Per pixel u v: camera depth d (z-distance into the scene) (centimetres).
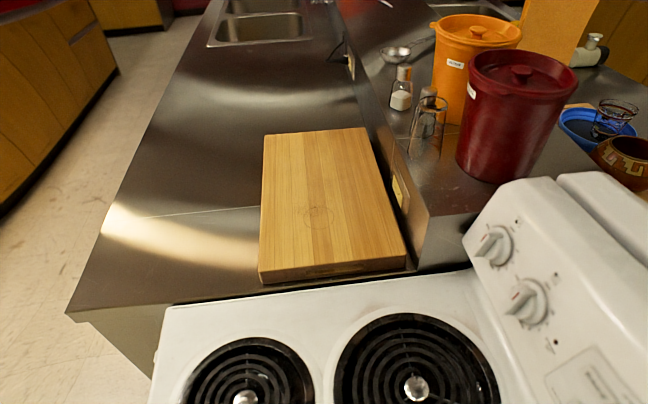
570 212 43.9
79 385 137.0
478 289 62.4
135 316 63.8
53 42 253.4
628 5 249.2
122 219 76.7
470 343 55.2
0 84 210.8
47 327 154.7
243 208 78.6
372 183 77.5
